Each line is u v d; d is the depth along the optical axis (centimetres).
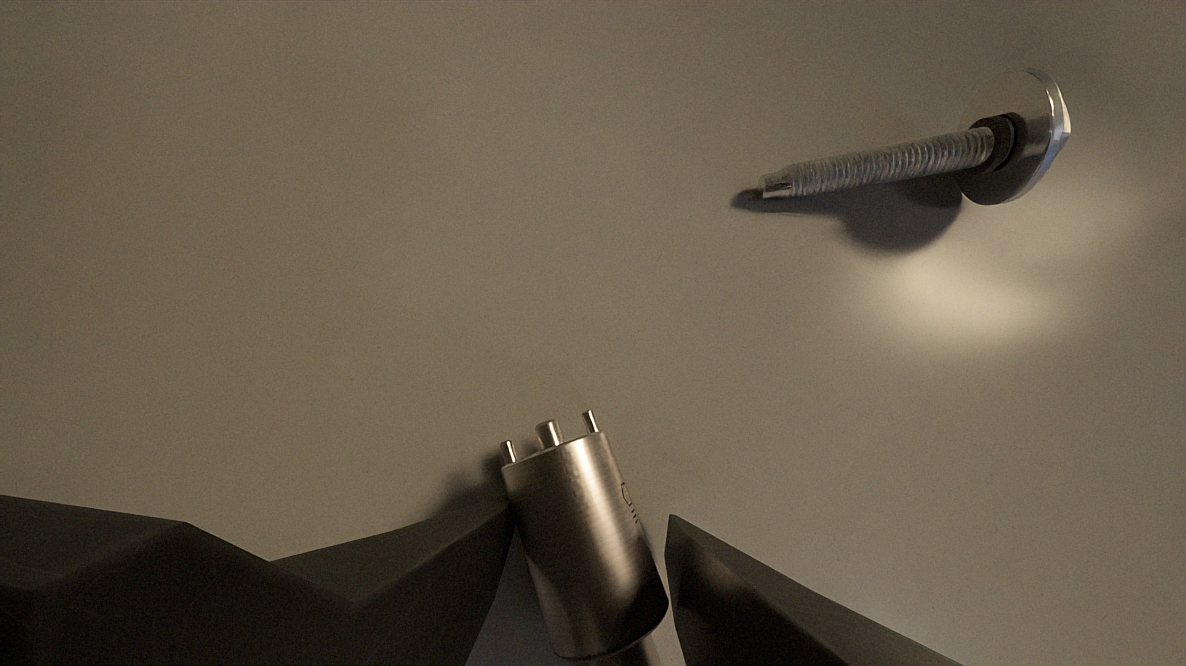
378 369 10.8
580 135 12.6
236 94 13.7
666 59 13.3
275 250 12.0
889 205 11.5
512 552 9.5
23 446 10.7
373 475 10.1
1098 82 12.3
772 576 5.8
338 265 11.8
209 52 14.3
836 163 10.6
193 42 14.5
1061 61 12.6
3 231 12.6
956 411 9.9
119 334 11.5
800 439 9.9
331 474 10.1
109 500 10.2
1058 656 8.5
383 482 10.0
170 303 11.7
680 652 8.8
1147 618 8.6
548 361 10.7
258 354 11.1
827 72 12.8
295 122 13.3
